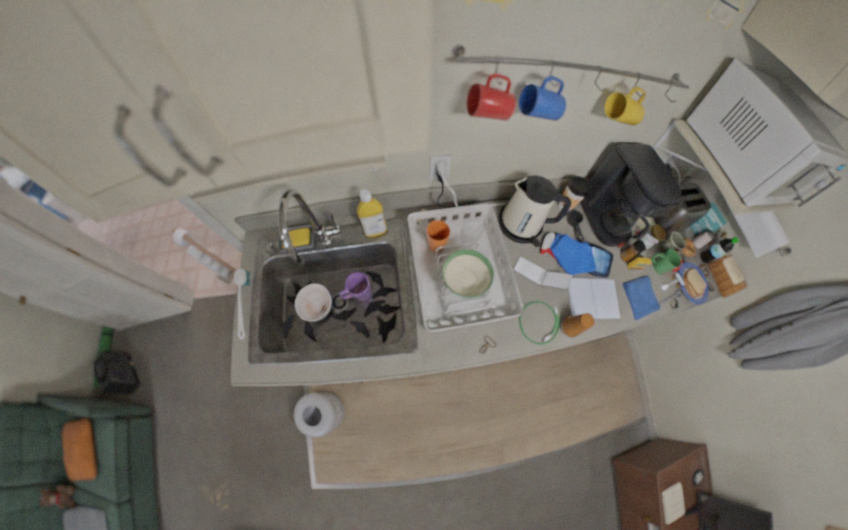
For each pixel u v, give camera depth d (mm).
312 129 326
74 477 765
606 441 1371
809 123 308
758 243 656
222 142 308
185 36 180
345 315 1040
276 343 946
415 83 288
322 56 245
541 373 1594
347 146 364
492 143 805
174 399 1493
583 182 910
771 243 598
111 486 854
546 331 835
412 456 1409
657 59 506
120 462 974
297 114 307
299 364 804
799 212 514
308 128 327
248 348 818
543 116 578
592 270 875
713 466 823
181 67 207
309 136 335
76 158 241
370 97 305
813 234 466
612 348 1631
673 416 1180
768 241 610
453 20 454
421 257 951
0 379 640
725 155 538
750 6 290
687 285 859
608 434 1389
